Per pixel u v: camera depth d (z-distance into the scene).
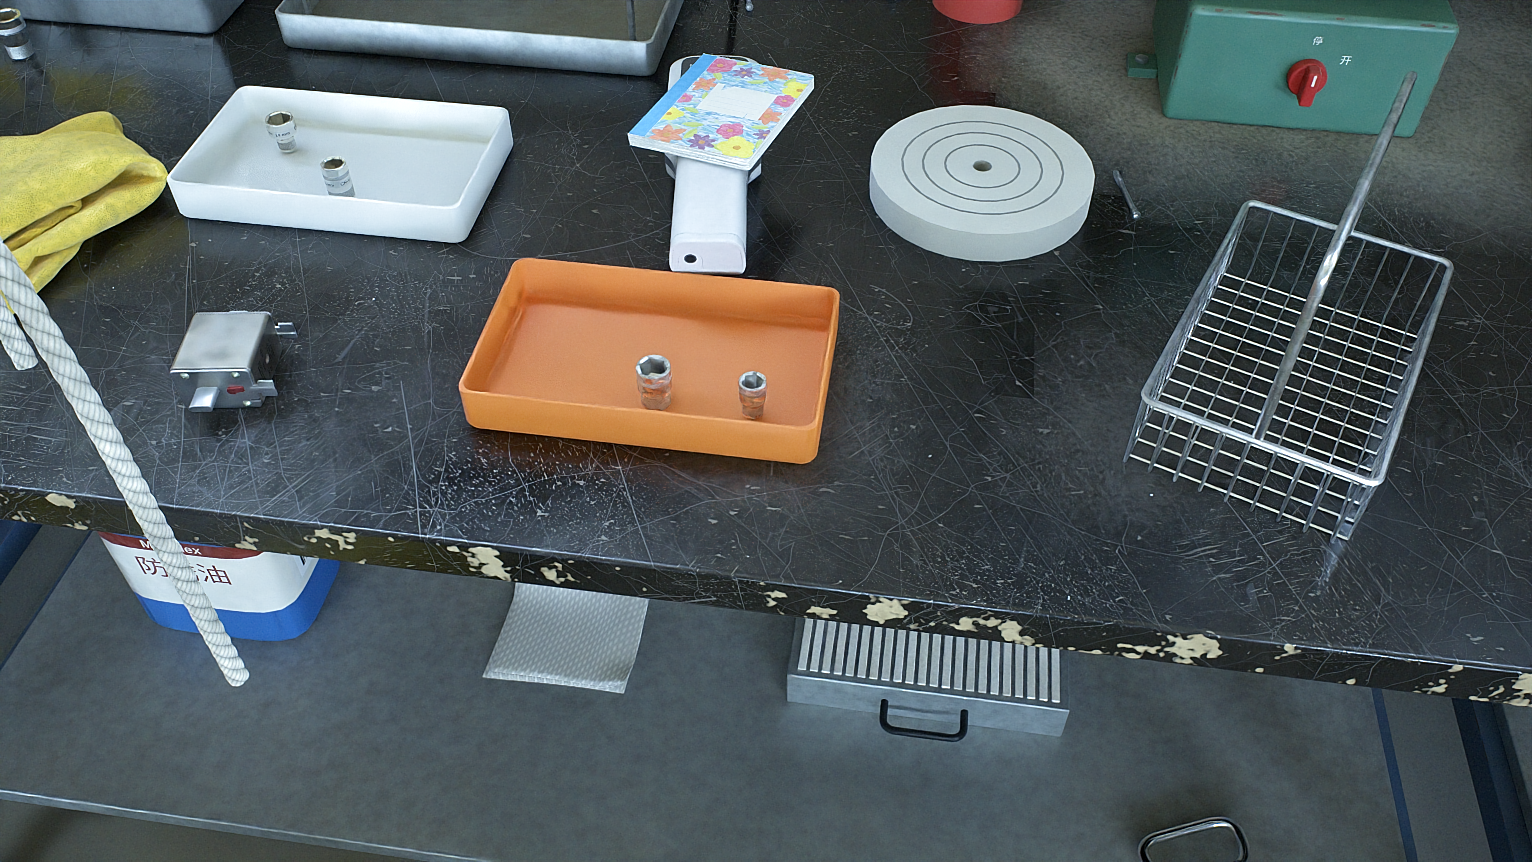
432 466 0.700
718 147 0.790
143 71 0.981
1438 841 1.399
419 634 1.368
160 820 1.235
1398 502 0.685
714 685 1.325
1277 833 1.214
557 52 0.971
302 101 0.913
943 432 0.719
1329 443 0.714
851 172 0.892
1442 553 0.661
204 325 0.735
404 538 0.667
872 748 1.275
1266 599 0.640
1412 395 0.741
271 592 1.298
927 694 1.264
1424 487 0.692
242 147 0.906
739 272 0.772
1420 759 1.468
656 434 0.699
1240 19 0.874
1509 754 1.287
